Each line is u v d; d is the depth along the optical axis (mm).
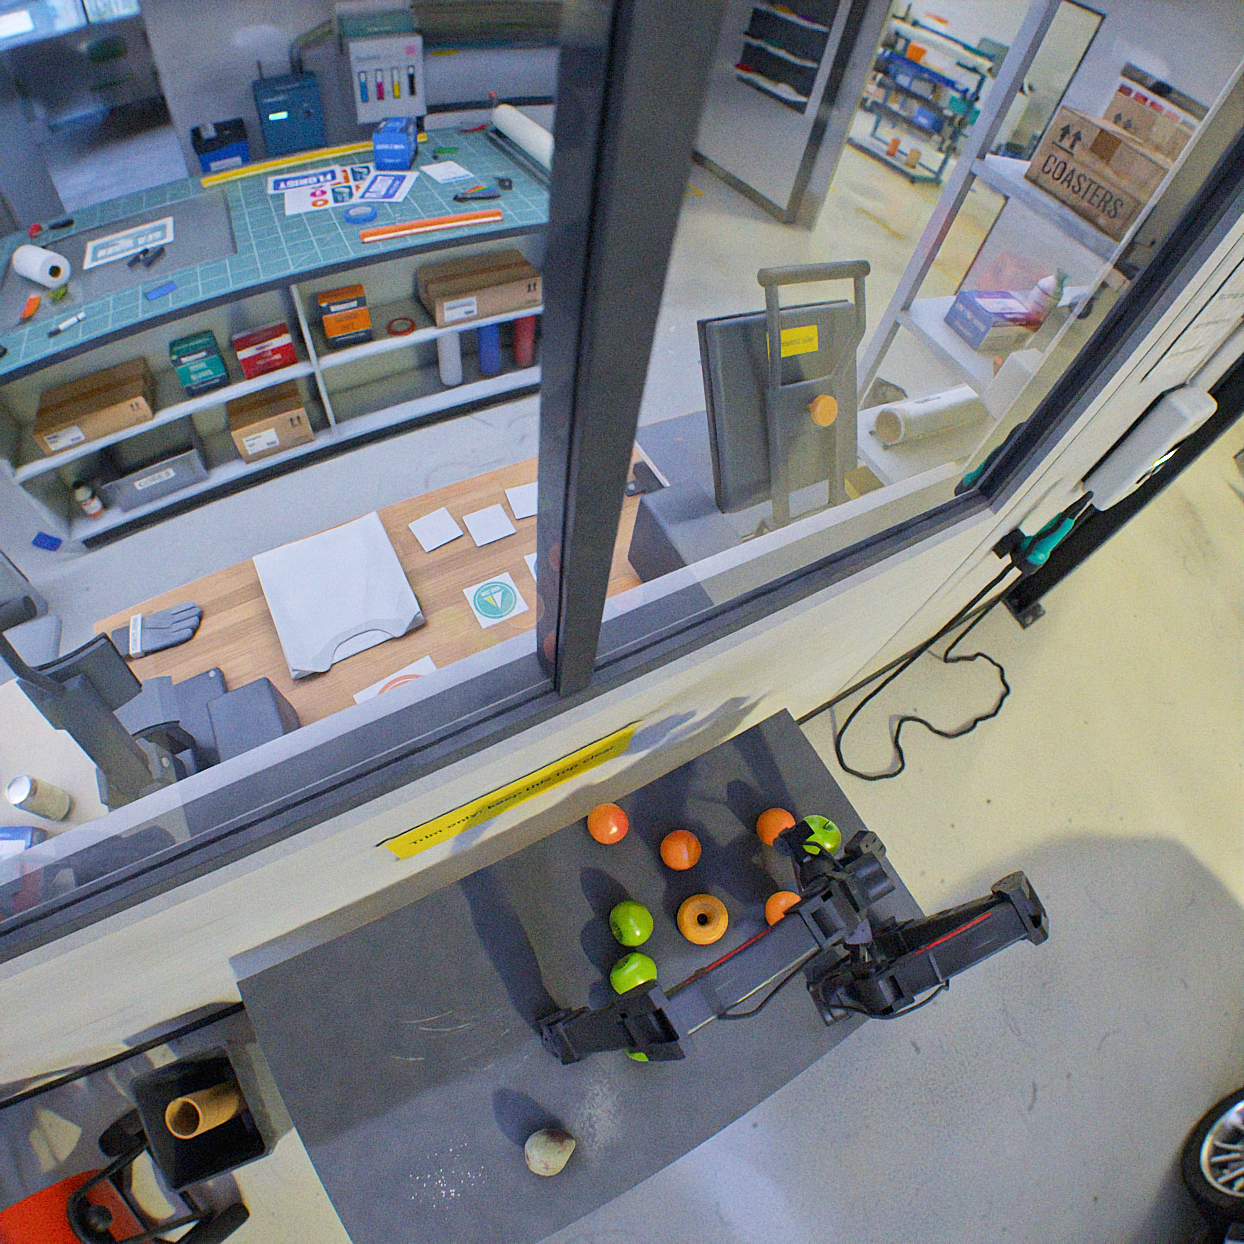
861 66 3159
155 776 735
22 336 1363
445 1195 764
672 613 865
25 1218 665
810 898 699
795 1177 1405
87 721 661
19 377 1319
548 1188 796
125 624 1105
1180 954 1872
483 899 1024
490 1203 770
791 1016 996
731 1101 908
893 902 1128
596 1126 860
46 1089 1138
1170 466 1788
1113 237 876
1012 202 2760
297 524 2224
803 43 3259
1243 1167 1243
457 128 2401
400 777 700
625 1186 814
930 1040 1647
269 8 2647
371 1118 806
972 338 1242
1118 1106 1564
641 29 195
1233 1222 1100
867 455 1564
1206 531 3299
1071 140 848
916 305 1310
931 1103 1546
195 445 2001
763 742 1262
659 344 3120
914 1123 1511
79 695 641
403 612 1205
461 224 1872
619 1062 920
